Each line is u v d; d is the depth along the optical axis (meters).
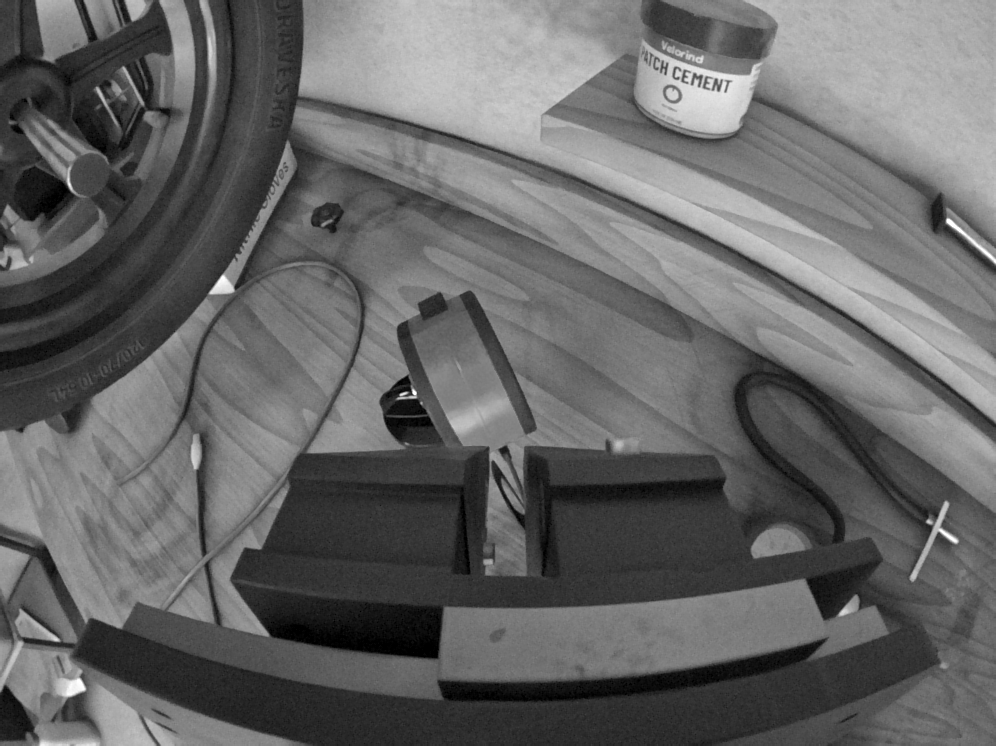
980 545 0.271
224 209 0.278
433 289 0.432
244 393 0.385
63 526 0.315
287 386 0.387
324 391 0.383
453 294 0.428
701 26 0.143
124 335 0.247
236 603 0.294
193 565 0.307
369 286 0.438
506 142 0.404
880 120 0.191
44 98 0.137
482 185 0.436
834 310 0.320
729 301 0.362
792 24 0.184
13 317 0.176
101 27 0.585
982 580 0.253
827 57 0.185
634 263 0.400
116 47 0.170
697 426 0.356
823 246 0.165
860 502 0.312
